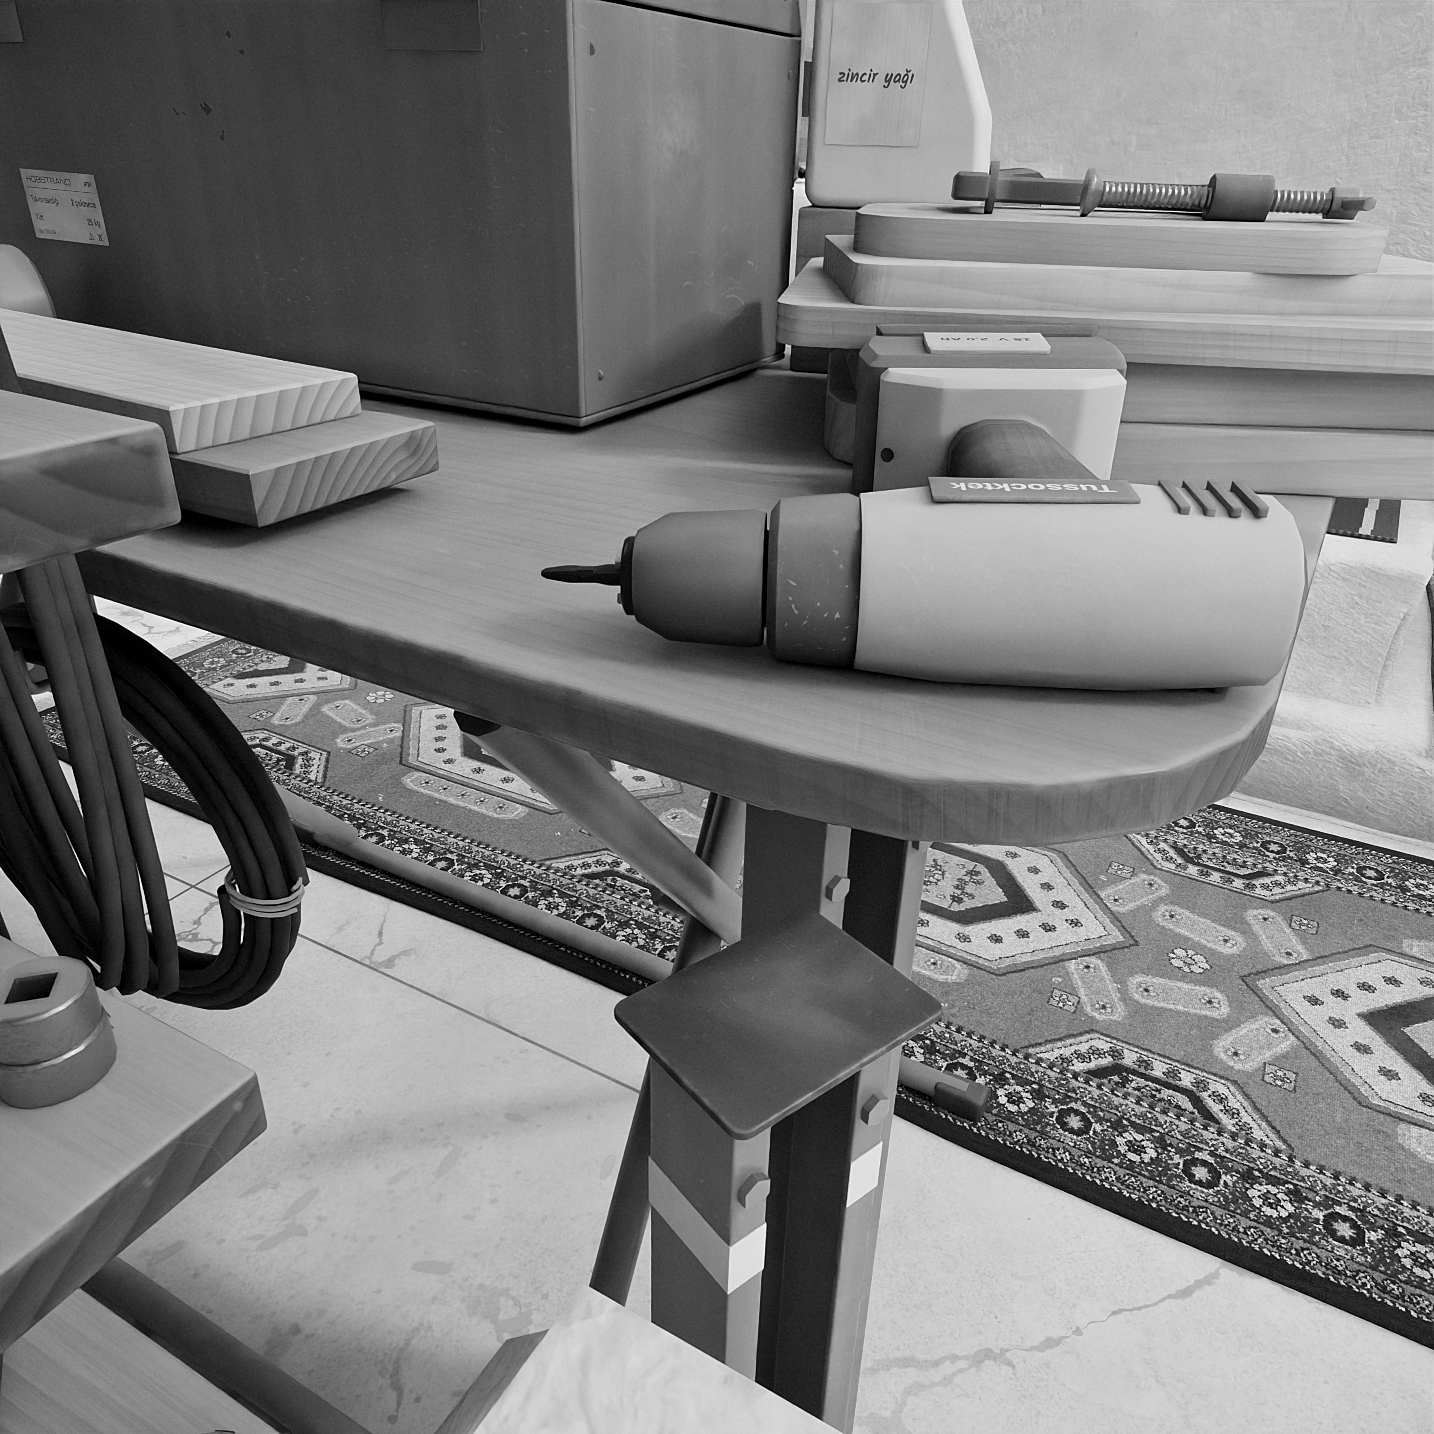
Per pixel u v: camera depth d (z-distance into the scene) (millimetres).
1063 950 1343
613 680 338
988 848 1531
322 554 430
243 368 489
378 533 454
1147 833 1576
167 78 642
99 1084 297
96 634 365
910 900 554
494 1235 988
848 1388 521
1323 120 2071
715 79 640
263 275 667
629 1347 382
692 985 417
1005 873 1480
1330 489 537
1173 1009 1258
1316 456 531
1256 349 501
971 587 313
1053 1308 943
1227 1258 986
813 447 601
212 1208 1007
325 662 388
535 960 1312
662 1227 449
